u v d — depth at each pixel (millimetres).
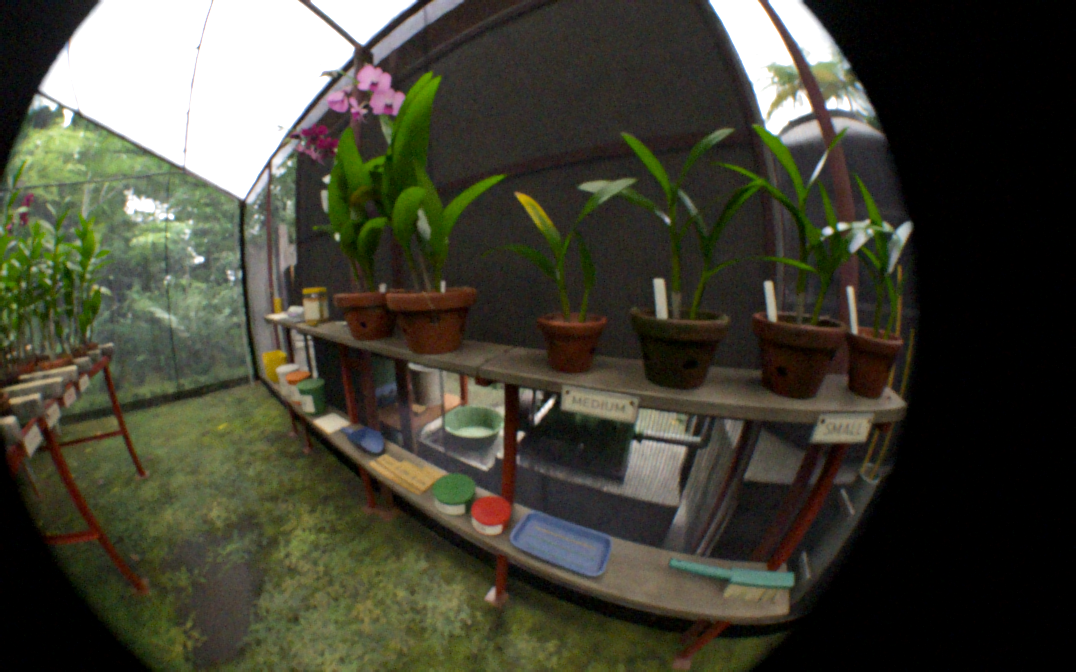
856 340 112
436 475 668
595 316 385
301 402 1029
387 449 815
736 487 317
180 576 449
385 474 669
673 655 244
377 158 469
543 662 361
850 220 134
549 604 550
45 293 376
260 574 600
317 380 1098
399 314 491
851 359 122
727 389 231
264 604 485
